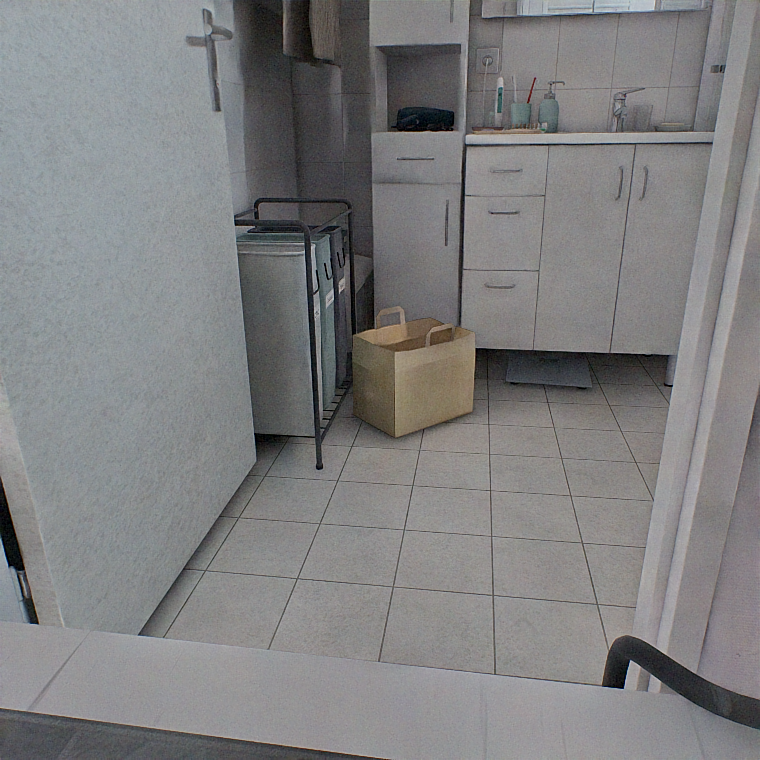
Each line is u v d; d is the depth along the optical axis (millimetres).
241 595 1273
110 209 1006
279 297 1618
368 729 154
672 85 2285
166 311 1203
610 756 146
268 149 2217
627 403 2144
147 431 1151
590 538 1438
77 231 925
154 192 1140
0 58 764
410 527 1485
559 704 160
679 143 1973
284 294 1613
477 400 2182
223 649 178
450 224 2266
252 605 1245
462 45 2073
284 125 2386
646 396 2199
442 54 2340
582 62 2299
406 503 1581
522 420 2028
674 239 2058
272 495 1623
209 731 154
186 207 1268
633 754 147
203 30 1311
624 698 161
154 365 1166
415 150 2193
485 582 1301
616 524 1487
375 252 2340
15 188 798
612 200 2042
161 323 1186
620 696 162
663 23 2221
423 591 1278
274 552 1402
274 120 2268
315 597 1265
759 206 485
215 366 1444
